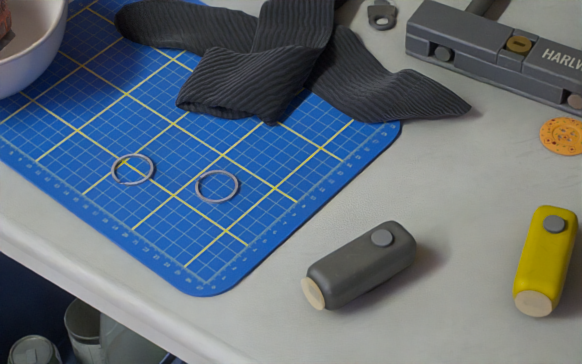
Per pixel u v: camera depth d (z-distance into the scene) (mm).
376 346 723
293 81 857
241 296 752
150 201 806
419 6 889
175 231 787
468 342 723
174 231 787
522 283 715
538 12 932
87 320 1574
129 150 839
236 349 726
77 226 796
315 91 870
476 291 749
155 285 760
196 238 782
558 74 834
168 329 747
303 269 765
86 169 828
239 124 853
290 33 908
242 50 901
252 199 804
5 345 1512
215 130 850
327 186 810
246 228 787
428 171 820
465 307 741
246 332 733
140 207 802
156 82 887
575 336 723
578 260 763
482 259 766
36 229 796
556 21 924
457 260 766
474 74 878
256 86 847
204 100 851
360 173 821
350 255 730
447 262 765
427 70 890
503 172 817
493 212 793
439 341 724
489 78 871
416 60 898
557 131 840
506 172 817
